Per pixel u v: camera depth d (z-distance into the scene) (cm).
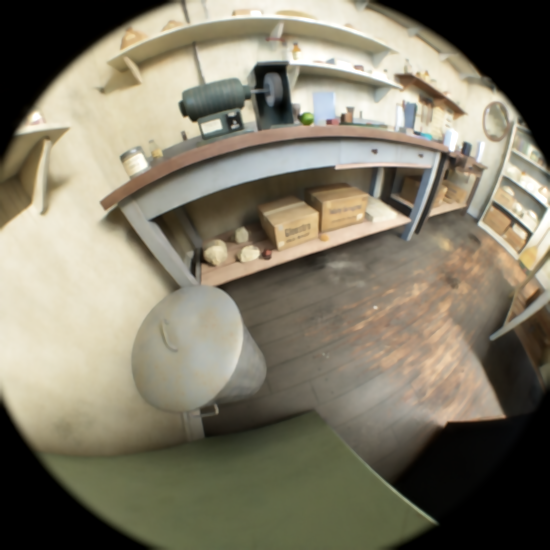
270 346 85.6
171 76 39.1
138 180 37.2
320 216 100.7
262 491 8.9
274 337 88.7
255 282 117.8
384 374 64.1
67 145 19.1
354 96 70.4
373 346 74.8
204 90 32.7
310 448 18.9
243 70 49.2
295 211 94.8
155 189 45.2
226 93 35.8
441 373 53.5
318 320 91.0
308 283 109.6
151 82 36.7
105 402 24.8
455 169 73.2
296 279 113.5
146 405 39.2
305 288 107.3
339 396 62.9
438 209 119.1
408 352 67.3
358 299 94.8
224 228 131.1
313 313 94.5
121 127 48.9
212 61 39.6
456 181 142.8
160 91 43.9
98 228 42.1
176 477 12.3
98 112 28.5
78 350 24.0
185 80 44.5
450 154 57.1
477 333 56.3
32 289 13.6
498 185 68.5
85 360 25.1
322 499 5.7
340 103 75.1
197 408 28.5
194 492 8.5
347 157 57.0
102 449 14.4
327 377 70.0
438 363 57.5
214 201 111.5
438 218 139.7
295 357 79.6
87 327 29.9
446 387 47.7
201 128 43.5
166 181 44.9
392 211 108.8
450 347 59.8
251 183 110.4
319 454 15.4
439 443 27.5
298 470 12.4
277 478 11.5
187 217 105.3
